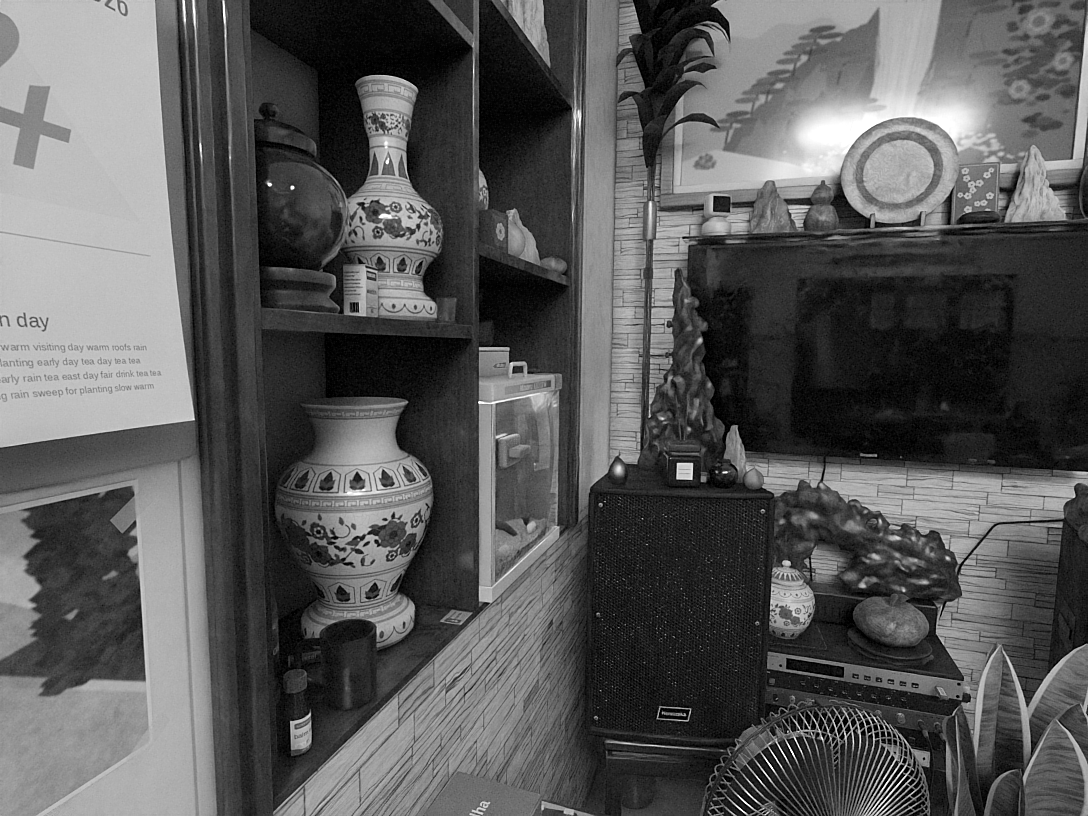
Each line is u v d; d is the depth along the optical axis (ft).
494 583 3.440
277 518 2.768
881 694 4.795
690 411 4.837
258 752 1.780
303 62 3.169
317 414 2.736
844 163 5.121
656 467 4.992
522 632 4.057
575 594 5.306
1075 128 4.859
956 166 4.877
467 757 3.310
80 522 1.331
